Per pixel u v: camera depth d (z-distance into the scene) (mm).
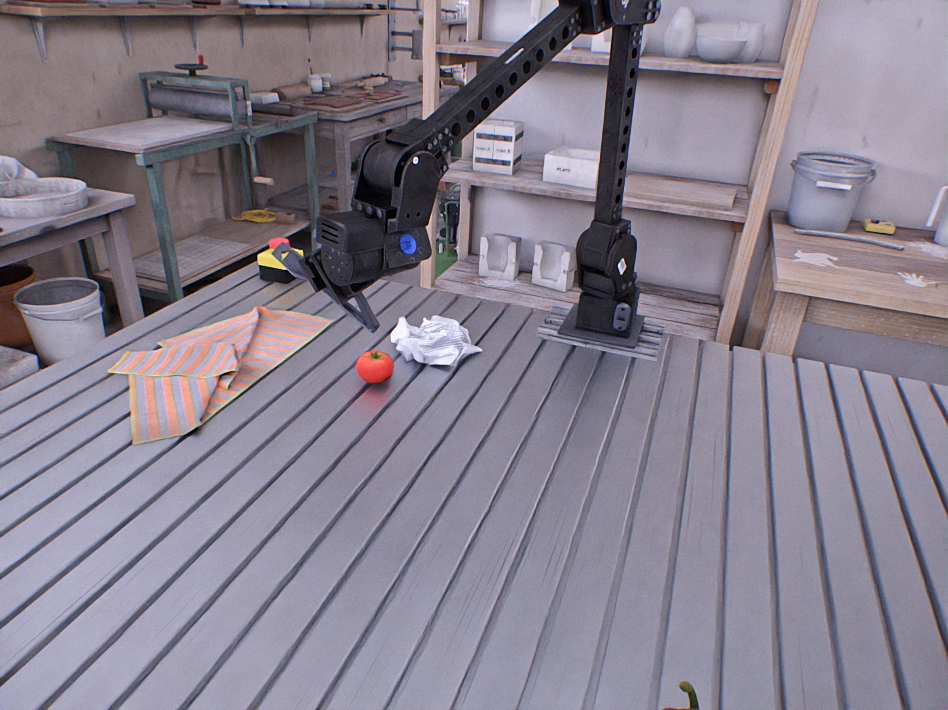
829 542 786
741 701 599
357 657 620
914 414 1050
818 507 843
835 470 911
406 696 588
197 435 913
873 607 702
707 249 2374
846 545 783
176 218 3586
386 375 1035
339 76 4782
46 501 789
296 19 4192
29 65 2670
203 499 808
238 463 864
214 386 1010
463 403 1017
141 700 573
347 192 3853
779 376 1140
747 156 2198
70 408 956
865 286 1636
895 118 2012
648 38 2148
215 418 951
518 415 994
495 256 2464
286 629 644
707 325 2184
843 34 1966
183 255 3225
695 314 2258
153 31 3196
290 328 1210
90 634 629
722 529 814
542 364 1138
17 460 848
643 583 716
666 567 739
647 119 2255
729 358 1216
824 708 597
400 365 1111
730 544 775
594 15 843
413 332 1213
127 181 3235
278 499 806
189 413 945
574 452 919
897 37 1926
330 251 729
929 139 2006
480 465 884
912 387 1127
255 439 911
